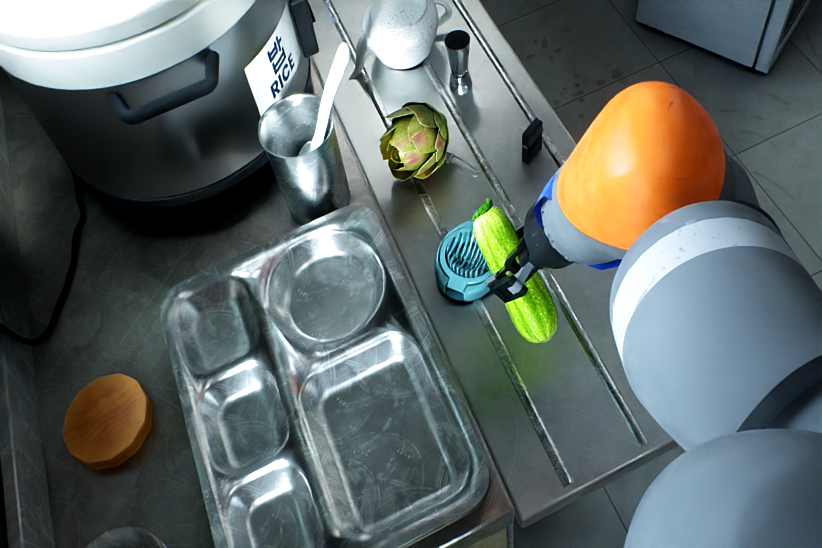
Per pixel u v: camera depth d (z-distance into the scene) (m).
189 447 0.921
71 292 1.057
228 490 0.845
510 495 0.903
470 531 0.834
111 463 0.908
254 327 0.959
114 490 0.904
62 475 0.921
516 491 0.903
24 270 1.086
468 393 0.973
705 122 0.629
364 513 0.846
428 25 1.225
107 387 0.949
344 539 0.804
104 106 0.930
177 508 0.884
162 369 0.979
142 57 0.884
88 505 0.898
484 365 0.990
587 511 1.726
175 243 1.080
